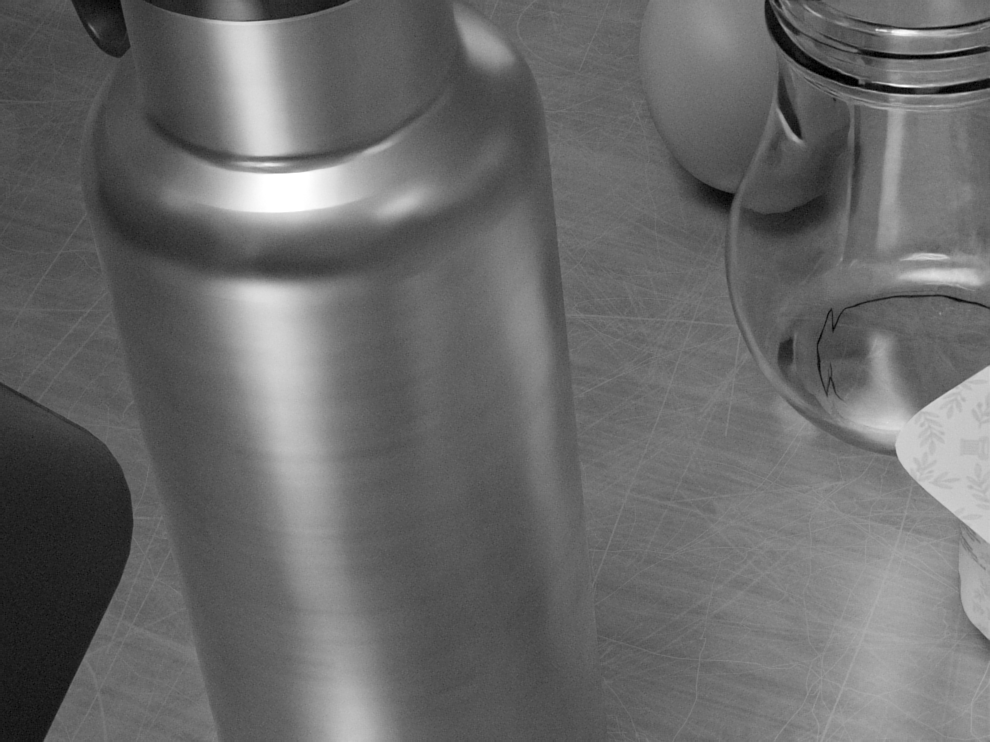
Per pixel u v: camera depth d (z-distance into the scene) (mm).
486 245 417
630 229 651
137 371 442
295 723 480
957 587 562
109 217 419
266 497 440
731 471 591
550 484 462
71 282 657
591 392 613
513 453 447
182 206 409
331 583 451
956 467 515
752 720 542
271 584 455
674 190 660
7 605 222
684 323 626
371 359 418
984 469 514
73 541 227
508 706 482
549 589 475
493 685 477
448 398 429
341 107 401
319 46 393
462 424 435
